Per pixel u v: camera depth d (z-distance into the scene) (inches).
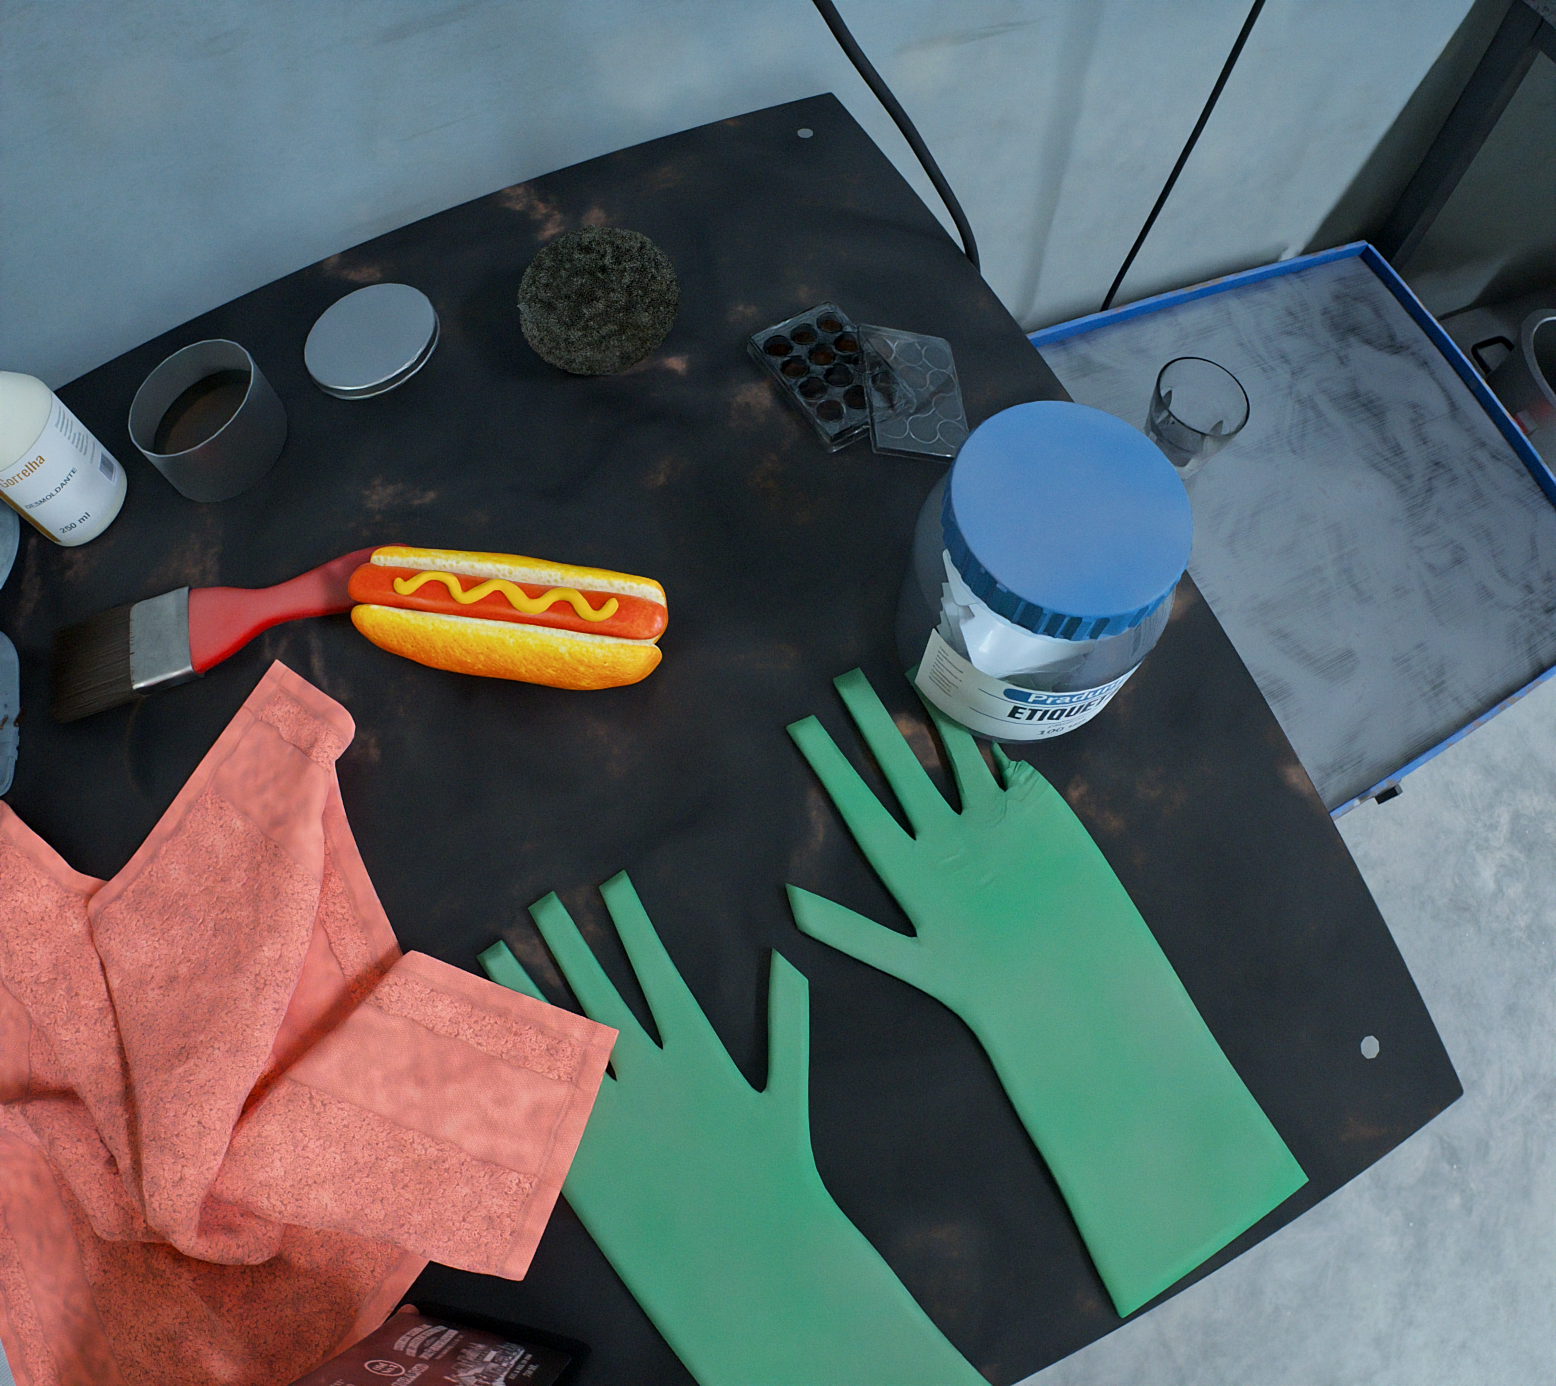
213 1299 13.24
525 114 21.07
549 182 22.68
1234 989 15.62
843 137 23.10
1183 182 33.07
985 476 13.67
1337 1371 38.05
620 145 23.12
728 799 17.01
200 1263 13.57
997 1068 15.12
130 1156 12.99
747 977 15.94
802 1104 15.00
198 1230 12.55
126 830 16.90
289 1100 13.97
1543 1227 39.60
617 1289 14.14
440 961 15.53
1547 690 50.72
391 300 20.89
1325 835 16.52
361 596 16.61
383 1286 13.90
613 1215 14.39
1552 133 37.62
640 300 18.36
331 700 17.32
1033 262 34.59
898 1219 14.49
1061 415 14.06
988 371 20.22
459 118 20.37
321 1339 13.53
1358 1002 15.42
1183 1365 38.88
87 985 15.23
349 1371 10.28
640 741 17.41
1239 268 40.23
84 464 17.89
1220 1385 38.35
